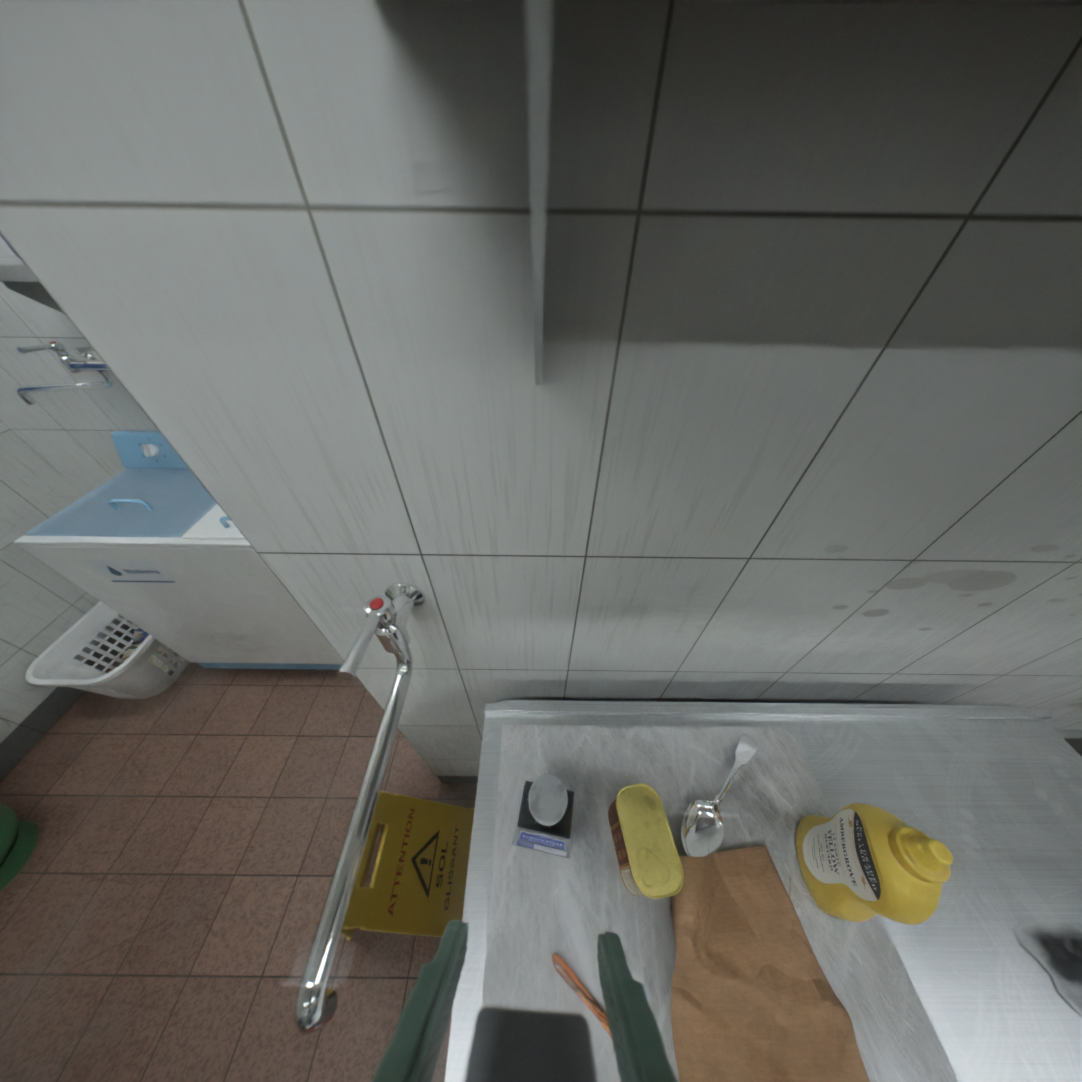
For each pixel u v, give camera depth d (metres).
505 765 0.527
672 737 0.557
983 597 0.471
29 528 1.316
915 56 0.169
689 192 0.202
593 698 0.720
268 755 1.320
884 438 0.310
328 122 0.185
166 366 0.271
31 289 0.852
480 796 0.500
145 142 0.190
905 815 0.489
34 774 1.269
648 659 0.600
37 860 1.105
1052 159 0.192
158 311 0.246
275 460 0.330
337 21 0.164
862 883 0.362
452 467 0.334
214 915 1.023
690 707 0.579
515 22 0.163
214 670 1.556
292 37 0.167
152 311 0.246
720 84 0.176
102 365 1.046
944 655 0.583
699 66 0.172
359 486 0.350
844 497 0.355
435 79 0.175
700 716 0.581
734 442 0.313
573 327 0.251
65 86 0.177
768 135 0.187
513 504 0.365
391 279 0.232
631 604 0.488
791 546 0.405
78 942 0.984
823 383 0.277
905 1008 0.370
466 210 0.208
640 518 0.377
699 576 0.444
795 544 0.403
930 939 0.406
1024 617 0.504
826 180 0.199
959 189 0.201
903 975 0.386
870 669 0.621
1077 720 0.789
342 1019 0.895
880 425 0.301
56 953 0.969
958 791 0.509
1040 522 0.377
